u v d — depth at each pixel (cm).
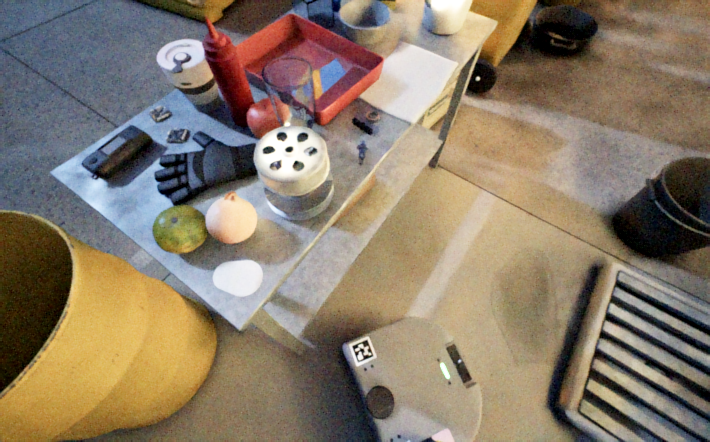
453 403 81.5
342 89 71.0
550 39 172.0
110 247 119.6
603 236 122.8
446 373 84.9
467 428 78.9
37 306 80.7
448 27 80.2
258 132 59.4
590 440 91.4
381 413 79.0
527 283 113.5
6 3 196.1
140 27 188.3
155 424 92.6
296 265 52.5
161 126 66.2
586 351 96.4
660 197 103.6
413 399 81.9
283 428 92.0
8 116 151.8
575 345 102.1
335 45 75.6
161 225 47.6
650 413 93.9
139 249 119.2
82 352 54.0
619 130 150.0
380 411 79.2
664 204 102.5
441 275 114.8
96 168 56.9
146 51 177.5
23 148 142.6
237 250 52.6
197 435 91.2
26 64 170.1
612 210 128.6
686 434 91.8
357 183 59.3
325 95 70.0
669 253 113.3
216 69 54.2
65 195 130.8
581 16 182.6
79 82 164.2
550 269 116.1
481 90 158.6
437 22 79.7
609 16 195.3
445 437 77.9
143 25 189.3
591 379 92.6
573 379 93.4
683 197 118.8
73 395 55.7
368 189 109.7
